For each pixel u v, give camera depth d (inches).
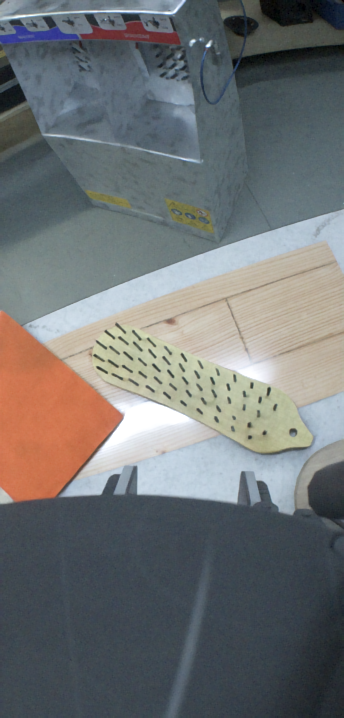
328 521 11.18
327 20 38.34
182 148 35.19
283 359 16.82
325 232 16.45
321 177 44.96
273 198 47.32
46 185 59.35
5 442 20.57
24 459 20.13
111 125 35.23
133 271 53.16
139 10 19.98
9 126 63.89
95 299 20.13
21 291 58.60
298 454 16.27
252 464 16.93
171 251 51.63
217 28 24.33
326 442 15.87
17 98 49.86
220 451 17.47
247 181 48.71
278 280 17.13
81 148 40.63
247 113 49.19
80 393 19.50
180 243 51.31
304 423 16.30
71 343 20.28
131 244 53.62
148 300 19.22
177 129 35.79
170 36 21.71
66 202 57.76
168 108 36.65
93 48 27.14
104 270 54.56
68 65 37.13
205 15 21.86
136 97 35.91
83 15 22.16
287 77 46.98
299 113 46.24
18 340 20.91
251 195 48.41
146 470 18.50
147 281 19.32
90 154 41.28
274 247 17.32
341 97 43.60
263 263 17.42
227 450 17.37
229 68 29.92
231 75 30.06
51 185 59.04
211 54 24.65
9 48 29.87
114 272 54.05
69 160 44.66
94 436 19.05
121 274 53.68
